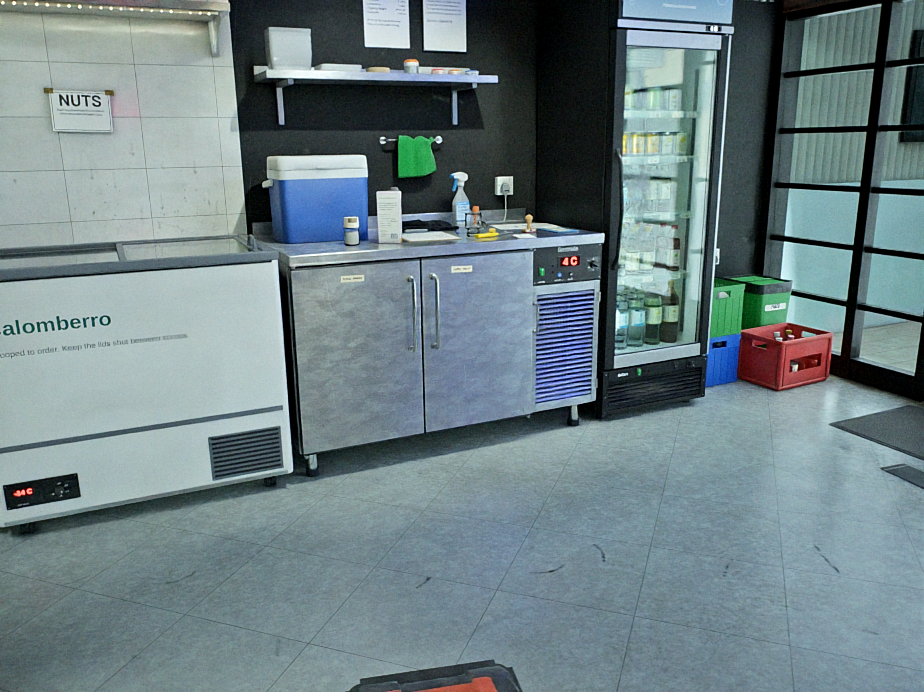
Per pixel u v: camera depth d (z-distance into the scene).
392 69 3.434
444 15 3.471
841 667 1.903
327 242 3.084
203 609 2.178
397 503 2.805
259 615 2.147
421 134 3.560
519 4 3.622
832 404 3.787
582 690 1.836
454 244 2.979
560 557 2.425
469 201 3.741
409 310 2.959
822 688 1.832
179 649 2.006
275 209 3.105
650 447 3.286
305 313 2.785
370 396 2.970
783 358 3.940
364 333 2.901
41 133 2.916
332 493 2.893
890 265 5.268
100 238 3.083
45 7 2.715
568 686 1.850
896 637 2.015
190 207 3.202
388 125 3.484
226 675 1.905
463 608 2.166
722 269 4.541
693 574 2.320
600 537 2.545
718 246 4.487
